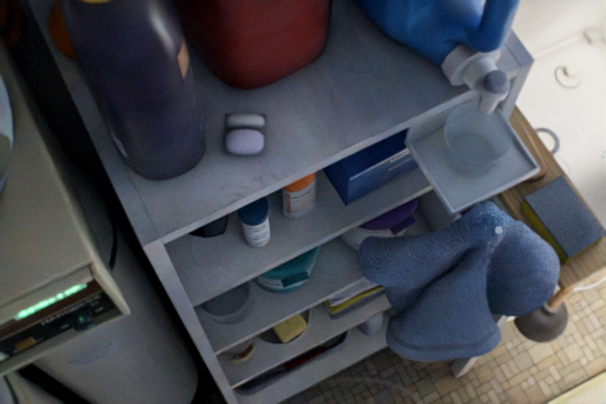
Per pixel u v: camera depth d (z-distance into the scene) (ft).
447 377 6.547
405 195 3.564
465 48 2.582
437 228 4.404
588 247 3.870
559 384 6.510
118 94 2.126
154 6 1.972
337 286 4.377
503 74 2.548
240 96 2.762
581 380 6.518
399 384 6.533
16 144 2.523
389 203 3.551
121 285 3.723
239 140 2.628
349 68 2.796
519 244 3.050
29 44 4.024
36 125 2.565
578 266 3.890
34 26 3.930
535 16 5.111
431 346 3.750
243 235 3.507
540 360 6.583
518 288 3.358
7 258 2.388
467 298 3.217
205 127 2.722
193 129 2.462
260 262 3.463
